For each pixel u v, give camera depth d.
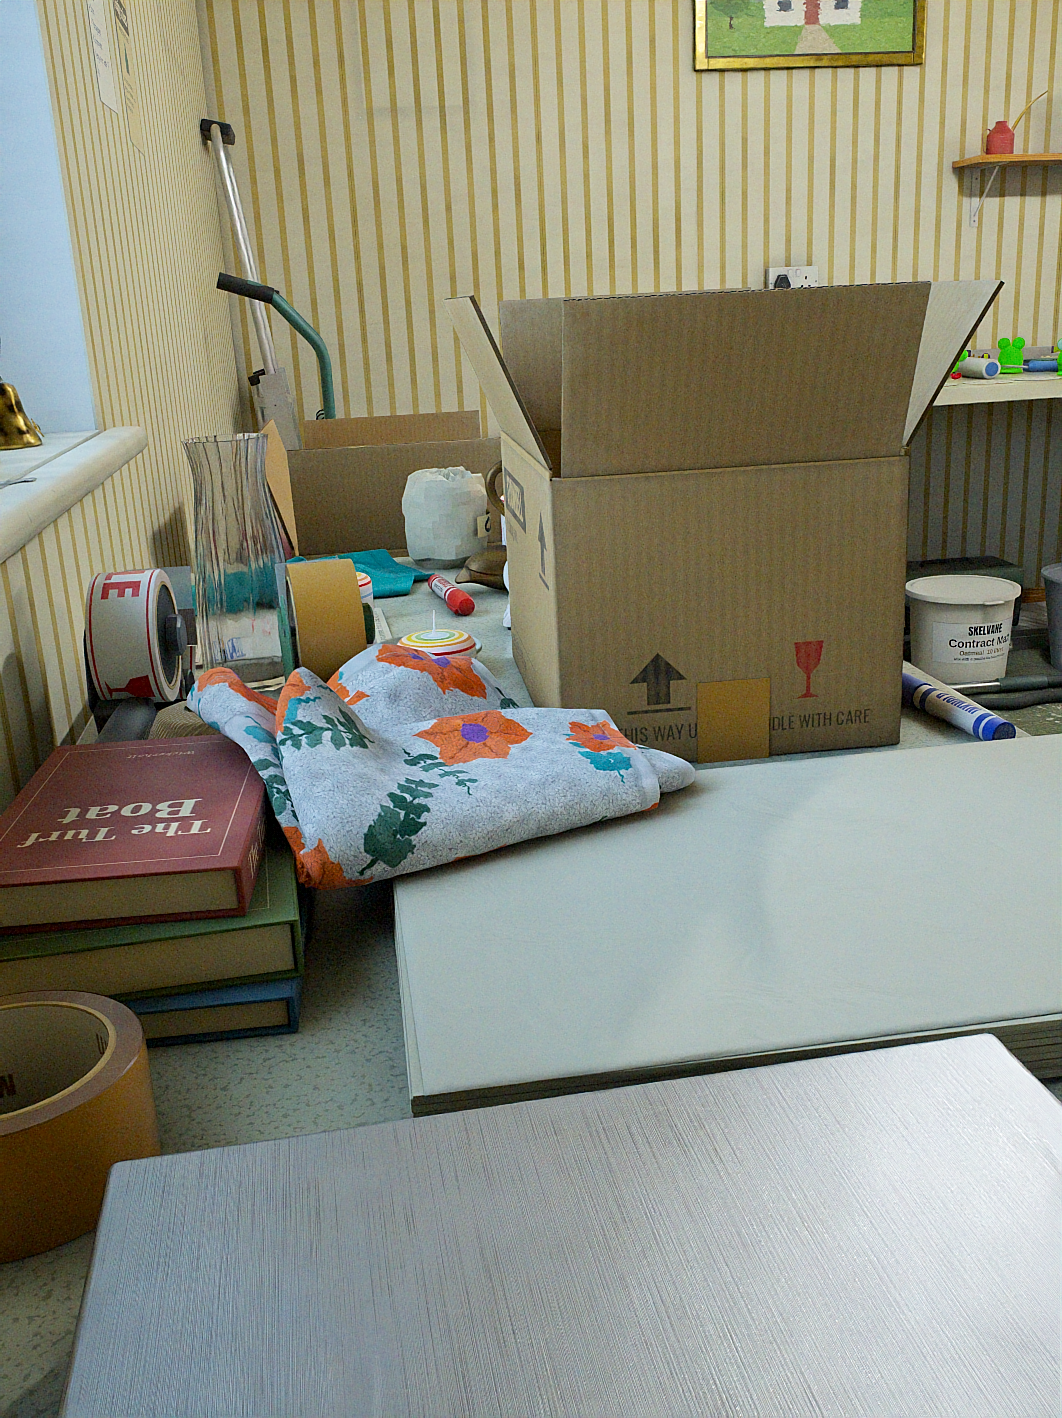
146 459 1.695
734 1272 0.349
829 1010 0.504
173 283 2.218
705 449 0.794
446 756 0.707
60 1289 0.419
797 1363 0.318
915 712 0.937
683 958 0.549
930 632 3.534
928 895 0.594
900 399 0.791
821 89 3.661
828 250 3.792
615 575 0.816
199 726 0.776
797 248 3.777
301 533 1.696
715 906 0.594
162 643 0.948
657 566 0.817
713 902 0.598
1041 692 3.363
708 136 3.652
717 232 3.730
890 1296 0.338
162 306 2.028
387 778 0.655
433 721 0.729
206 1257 0.364
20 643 0.954
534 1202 0.380
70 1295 0.416
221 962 0.566
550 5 3.496
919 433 3.992
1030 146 3.794
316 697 0.679
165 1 2.548
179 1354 0.331
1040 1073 0.496
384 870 0.629
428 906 0.609
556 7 3.499
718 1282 0.345
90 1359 0.331
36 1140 0.425
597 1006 0.516
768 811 0.699
